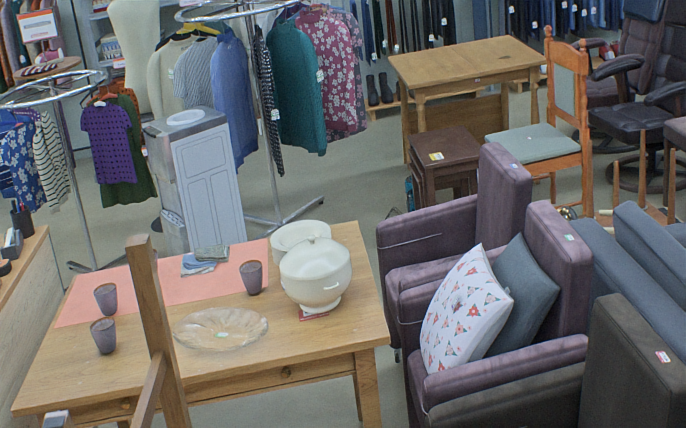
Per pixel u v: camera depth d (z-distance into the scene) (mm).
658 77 5004
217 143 3884
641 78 5325
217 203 3953
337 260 2375
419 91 4814
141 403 1199
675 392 1644
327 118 4651
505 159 3011
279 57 4459
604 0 6944
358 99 4817
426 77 4840
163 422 3399
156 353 1326
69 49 7069
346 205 5309
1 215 6272
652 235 2450
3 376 2448
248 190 5877
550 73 4528
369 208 5200
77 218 5920
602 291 2508
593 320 2021
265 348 2292
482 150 3201
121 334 2501
